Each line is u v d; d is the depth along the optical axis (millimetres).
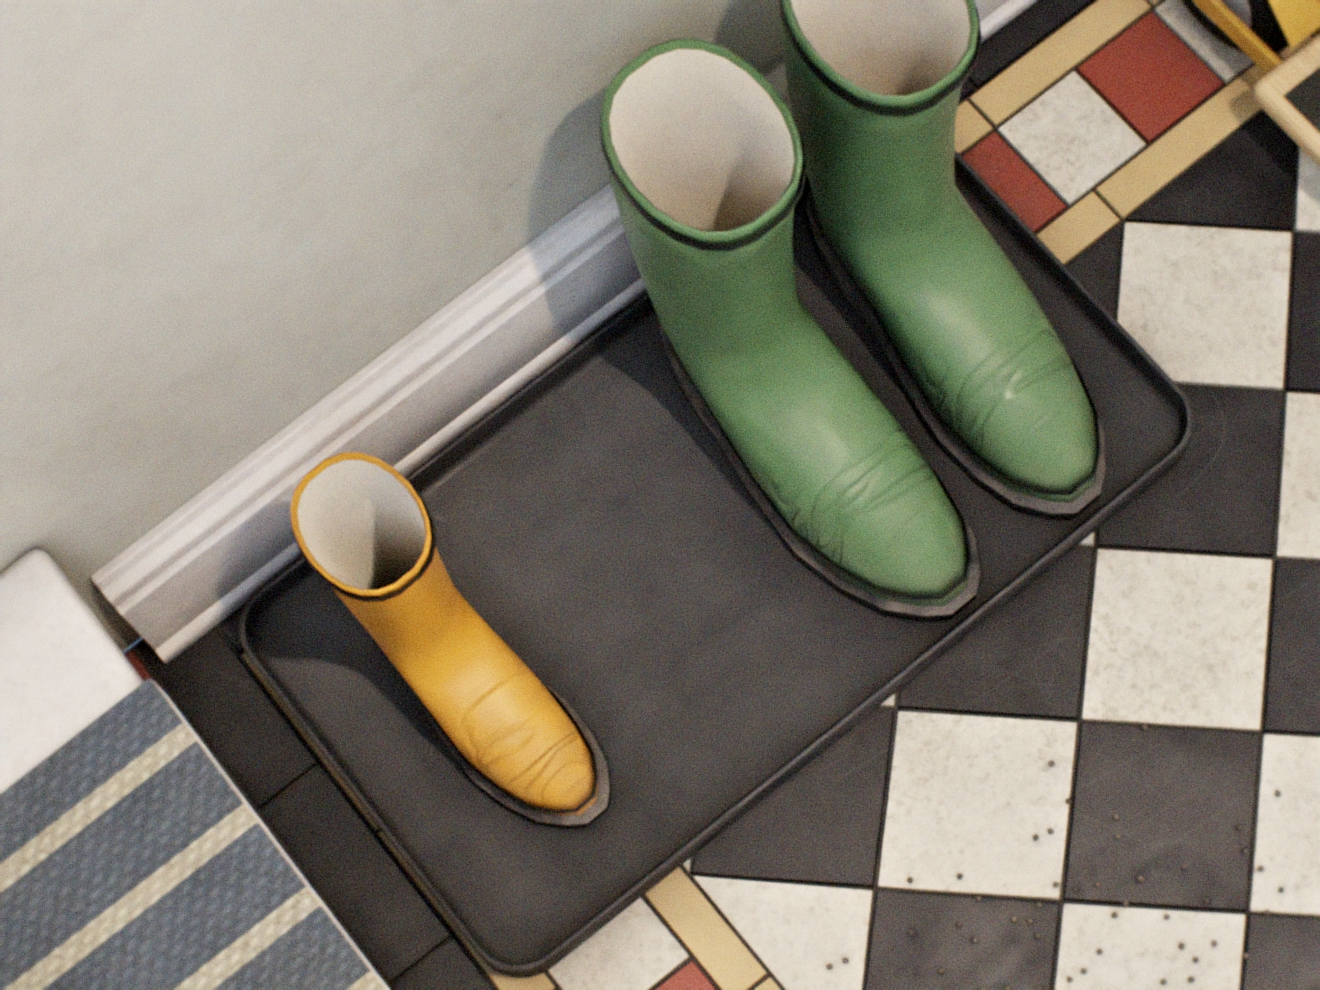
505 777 1581
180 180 1286
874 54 1548
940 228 1587
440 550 1677
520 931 1594
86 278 1297
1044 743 1614
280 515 1631
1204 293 1703
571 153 1553
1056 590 1645
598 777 1606
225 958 1384
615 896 1597
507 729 1573
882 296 1609
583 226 1622
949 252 1601
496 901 1601
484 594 1666
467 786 1626
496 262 1601
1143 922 1574
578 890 1600
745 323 1509
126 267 1315
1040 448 1609
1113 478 1661
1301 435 1667
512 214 1564
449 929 1606
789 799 1614
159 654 1661
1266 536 1647
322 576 1421
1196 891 1577
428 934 1603
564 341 1711
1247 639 1626
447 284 1579
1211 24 1744
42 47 1124
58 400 1372
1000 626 1640
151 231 1305
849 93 1394
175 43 1190
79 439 1420
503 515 1682
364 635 1662
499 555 1674
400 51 1331
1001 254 1620
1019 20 1778
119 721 1431
